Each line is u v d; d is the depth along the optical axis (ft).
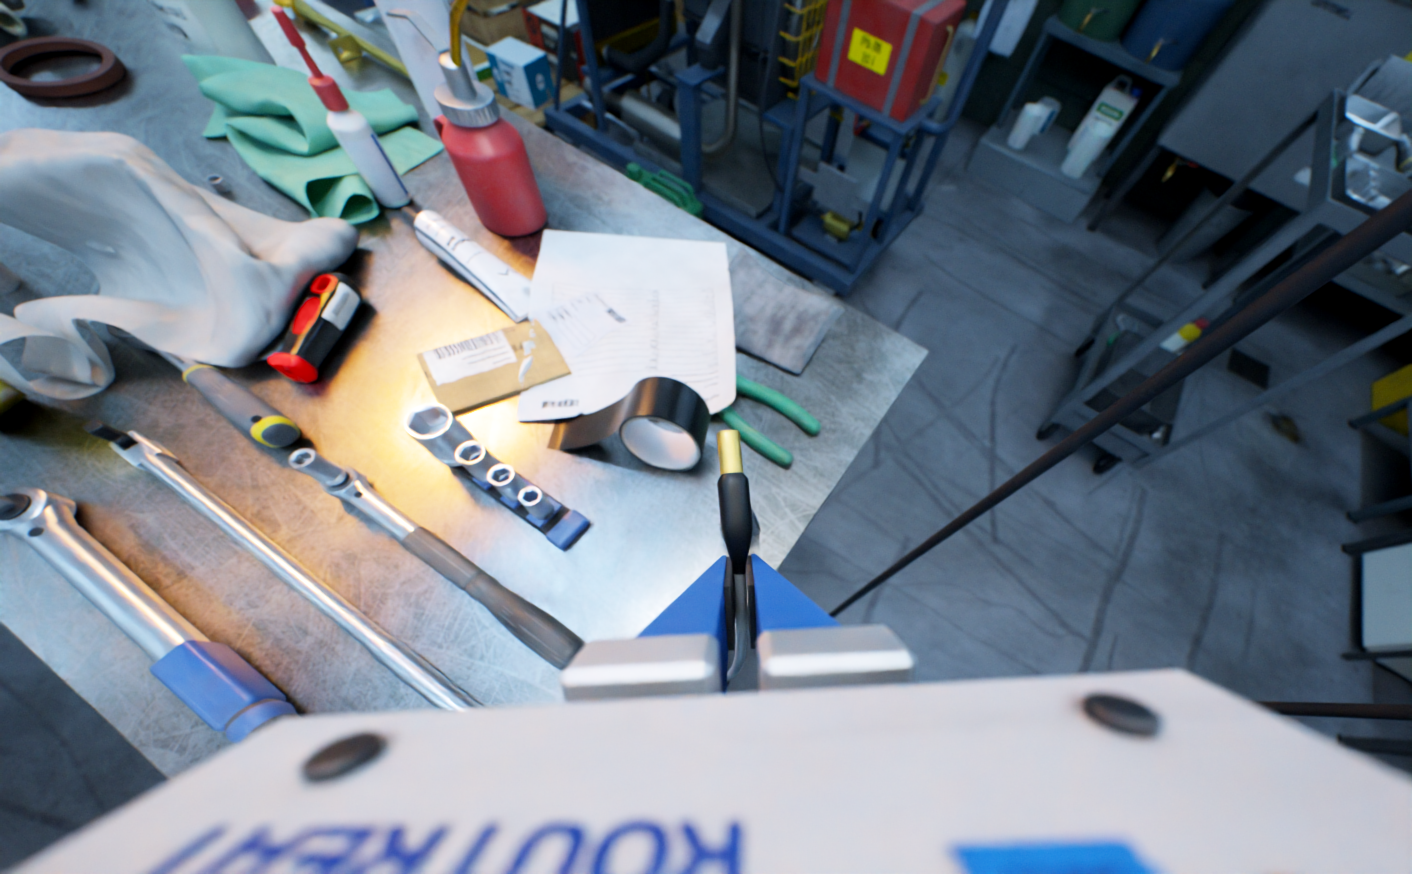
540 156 1.558
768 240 4.846
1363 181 2.726
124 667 0.807
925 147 7.451
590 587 0.979
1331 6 4.585
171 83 1.452
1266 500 5.230
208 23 1.301
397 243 1.306
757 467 1.162
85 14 1.534
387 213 1.349
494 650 0.901
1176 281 6.846
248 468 0.982
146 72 1.457
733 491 0.386
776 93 4.311
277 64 1.566
